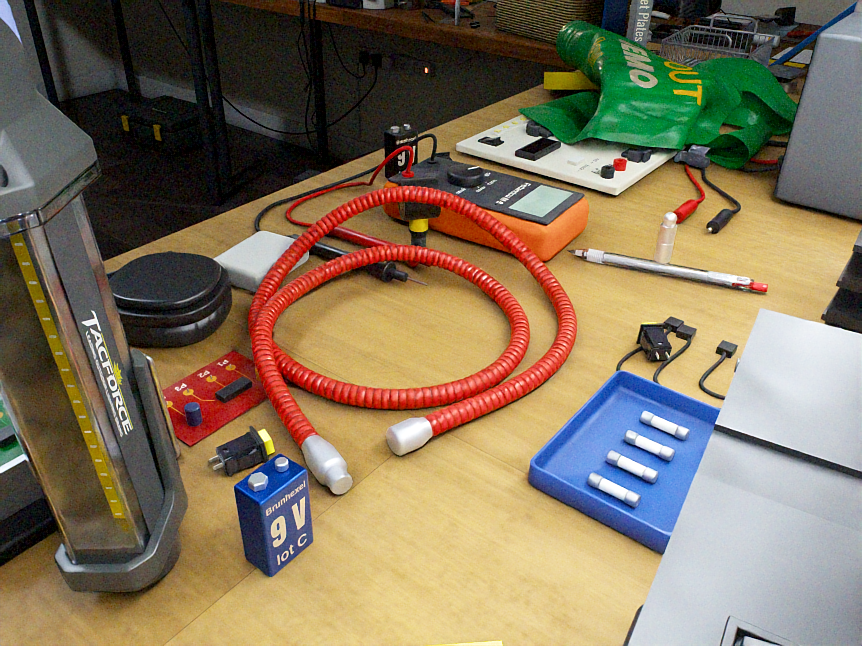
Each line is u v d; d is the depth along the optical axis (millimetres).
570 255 577
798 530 151
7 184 214
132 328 455
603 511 346
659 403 422
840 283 448
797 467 168
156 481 312
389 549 337
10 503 334
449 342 475
